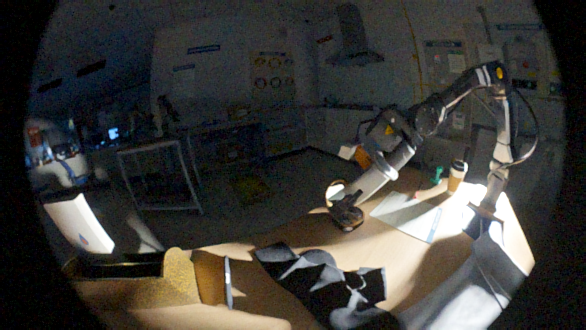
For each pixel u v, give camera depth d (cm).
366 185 26.2
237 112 216.1
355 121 206.3
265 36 251.5
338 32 251.2
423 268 10.9
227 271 17.0
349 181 183.3
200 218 116.1
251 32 234.6
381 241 22.8
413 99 168.0
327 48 287.7
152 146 91.6
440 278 6.7
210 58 205.6
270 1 180.0
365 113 187.8
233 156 216.3
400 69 173.4
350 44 208.7
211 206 139.7
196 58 191.0
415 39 133.2
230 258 21.4
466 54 70.3
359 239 25.5
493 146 45.3
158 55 145.3
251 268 19.7
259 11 209.7
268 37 255.3
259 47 250.4
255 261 21.7
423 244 16.3
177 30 153.2
